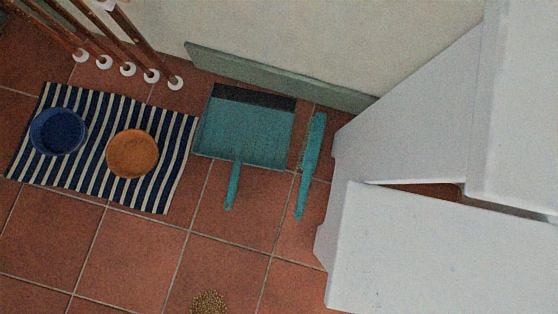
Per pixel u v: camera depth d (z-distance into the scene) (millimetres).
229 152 644
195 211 628
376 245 385
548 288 386
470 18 309
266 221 627
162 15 500
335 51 452
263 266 612
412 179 268
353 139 496
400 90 341
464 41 234
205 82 670
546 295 384
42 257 596
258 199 633
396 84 500
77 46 670
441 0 297
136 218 616
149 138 624
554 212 150
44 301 584
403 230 389
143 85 662
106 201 619
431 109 261
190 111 658
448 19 319
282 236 623
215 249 613
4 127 634
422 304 376
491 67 165
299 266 615
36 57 662
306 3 361
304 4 364
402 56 413
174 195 627
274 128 656
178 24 515
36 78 654
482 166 155
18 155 623
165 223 621
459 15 309
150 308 590
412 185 653
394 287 377
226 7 420
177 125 648
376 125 397
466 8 297
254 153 646
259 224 625
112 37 486
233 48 546
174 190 626
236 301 599
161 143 640
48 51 665
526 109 155
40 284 592
